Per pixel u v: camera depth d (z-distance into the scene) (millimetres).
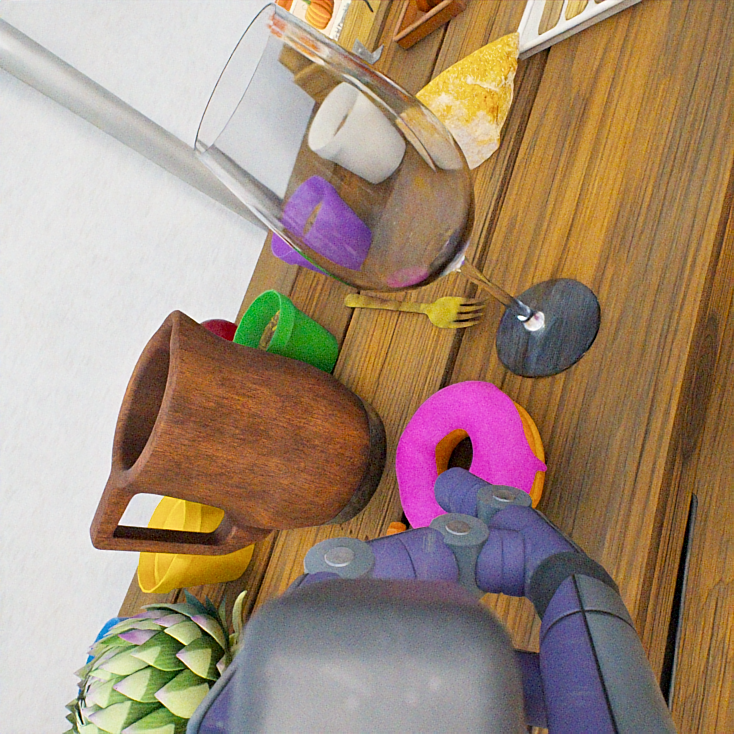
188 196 728
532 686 150
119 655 314
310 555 138
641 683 96
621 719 88
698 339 243
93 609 683
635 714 89
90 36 642
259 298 478
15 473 620
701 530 690
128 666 311
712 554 673
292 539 426
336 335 494
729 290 263
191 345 291
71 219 641
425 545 143
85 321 654
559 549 140
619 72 339
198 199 737
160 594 580
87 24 639
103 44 651
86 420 663
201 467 285
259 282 705
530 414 293
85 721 309
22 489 626
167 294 719
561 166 346
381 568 135
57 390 640
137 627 331
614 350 269
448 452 312
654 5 337
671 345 249
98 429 673
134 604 624
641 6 345
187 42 717
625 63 338
